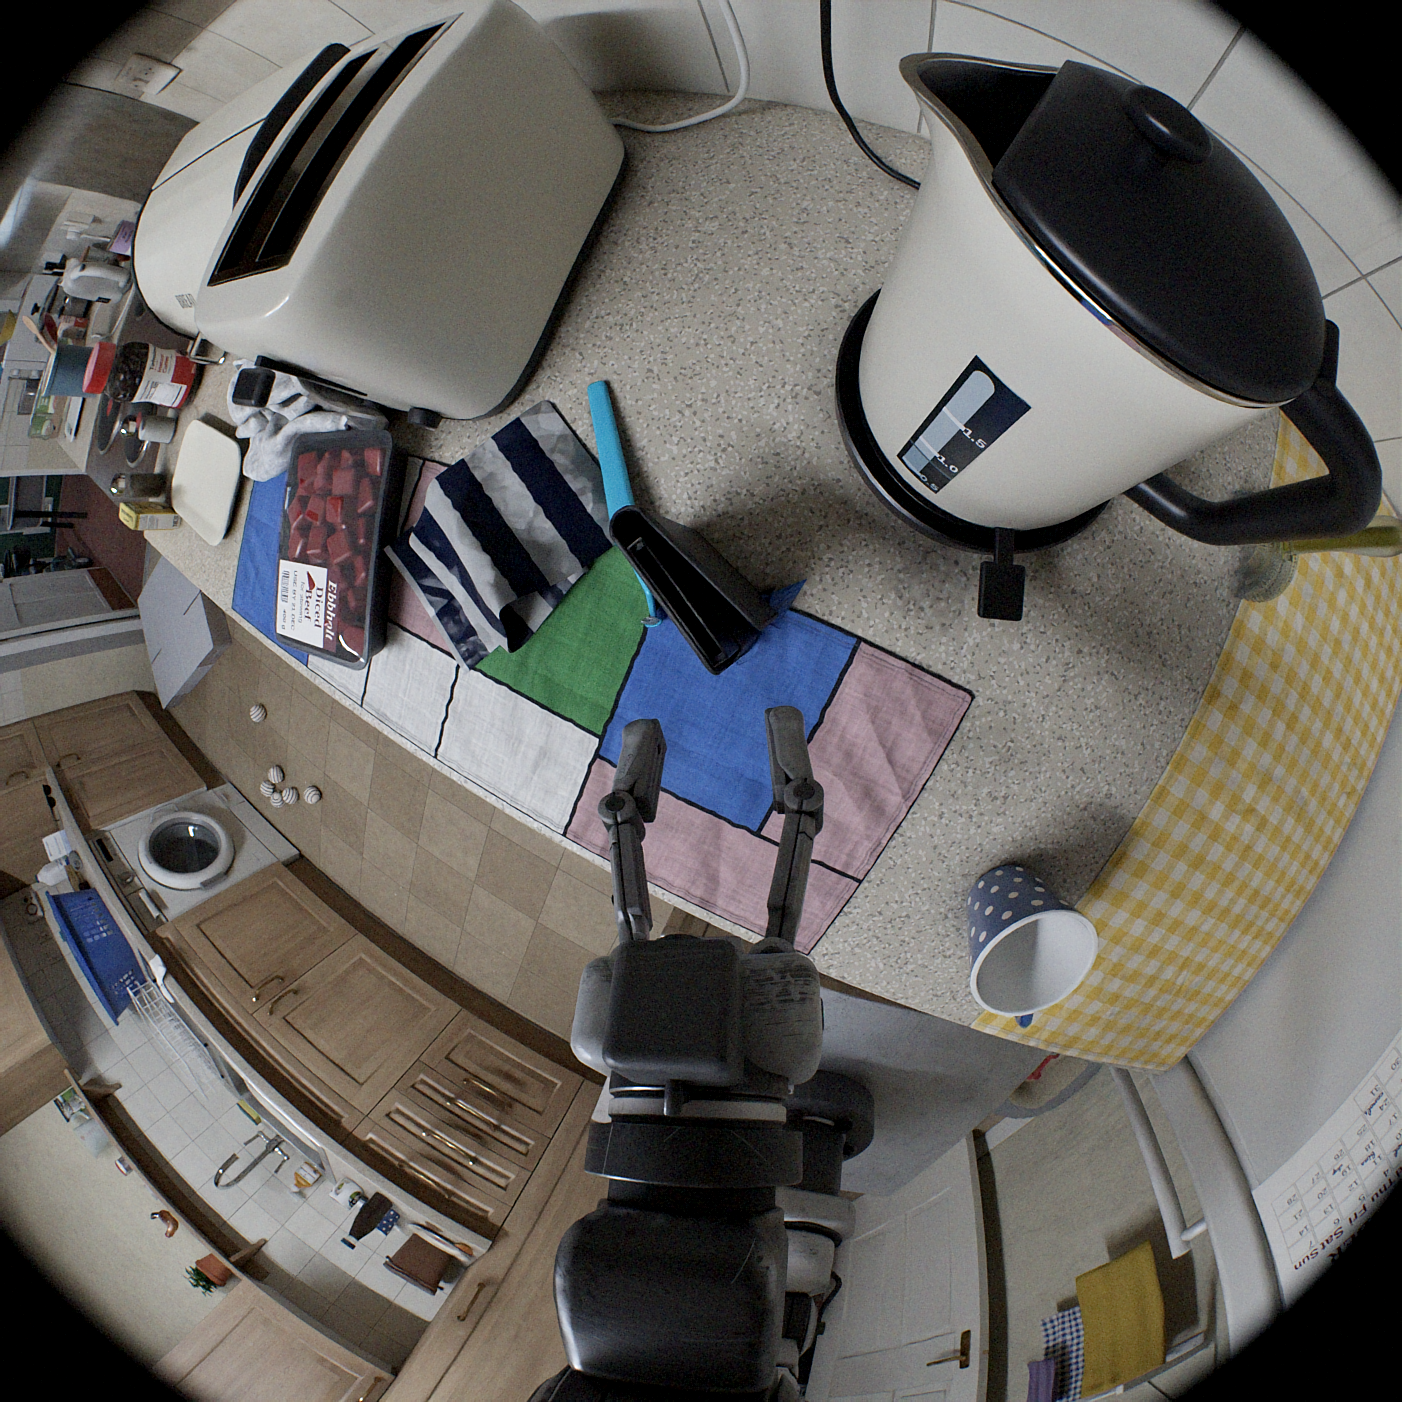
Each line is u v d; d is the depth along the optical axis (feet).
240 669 5.789
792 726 0.561
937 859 1.023
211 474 1.362
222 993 3.562
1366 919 0.458
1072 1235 2.093
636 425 1.004
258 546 1.354
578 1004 0.339
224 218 0.605
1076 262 0.211
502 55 0.386
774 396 0.927
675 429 0.988
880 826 1.038
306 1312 1.532
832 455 0.925
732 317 0.909
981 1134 4.410
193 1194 2.035
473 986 5.691
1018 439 0.460
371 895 5.844
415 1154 3.229
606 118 0.697
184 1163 2.310
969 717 0.955
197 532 1.388
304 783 5.777
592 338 0.985
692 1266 0.167
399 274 0.575
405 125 0.389
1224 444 0.666
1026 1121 3.923
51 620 4.671
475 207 0.600
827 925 1.113
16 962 2.202
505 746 1.224
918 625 0.949
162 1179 1.881
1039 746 0.925
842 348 0.809
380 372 0.724
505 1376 1.338
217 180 0.535
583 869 4.834
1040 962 0.851
